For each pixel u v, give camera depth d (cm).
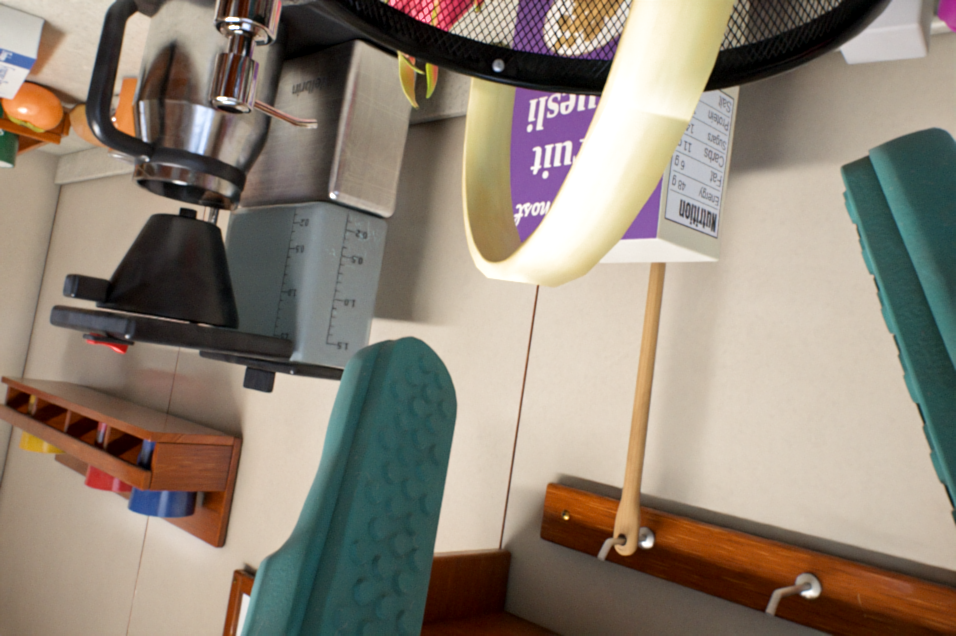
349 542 9.7
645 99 22.4
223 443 101.1
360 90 73.2
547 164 55.2
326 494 10.3
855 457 51.7
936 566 47.6
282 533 93.9
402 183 89.4
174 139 66.6
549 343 70.9
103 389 137.1
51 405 128.3
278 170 78.7
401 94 76.6
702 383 60.0
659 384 62.6
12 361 165.7
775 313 57.0
